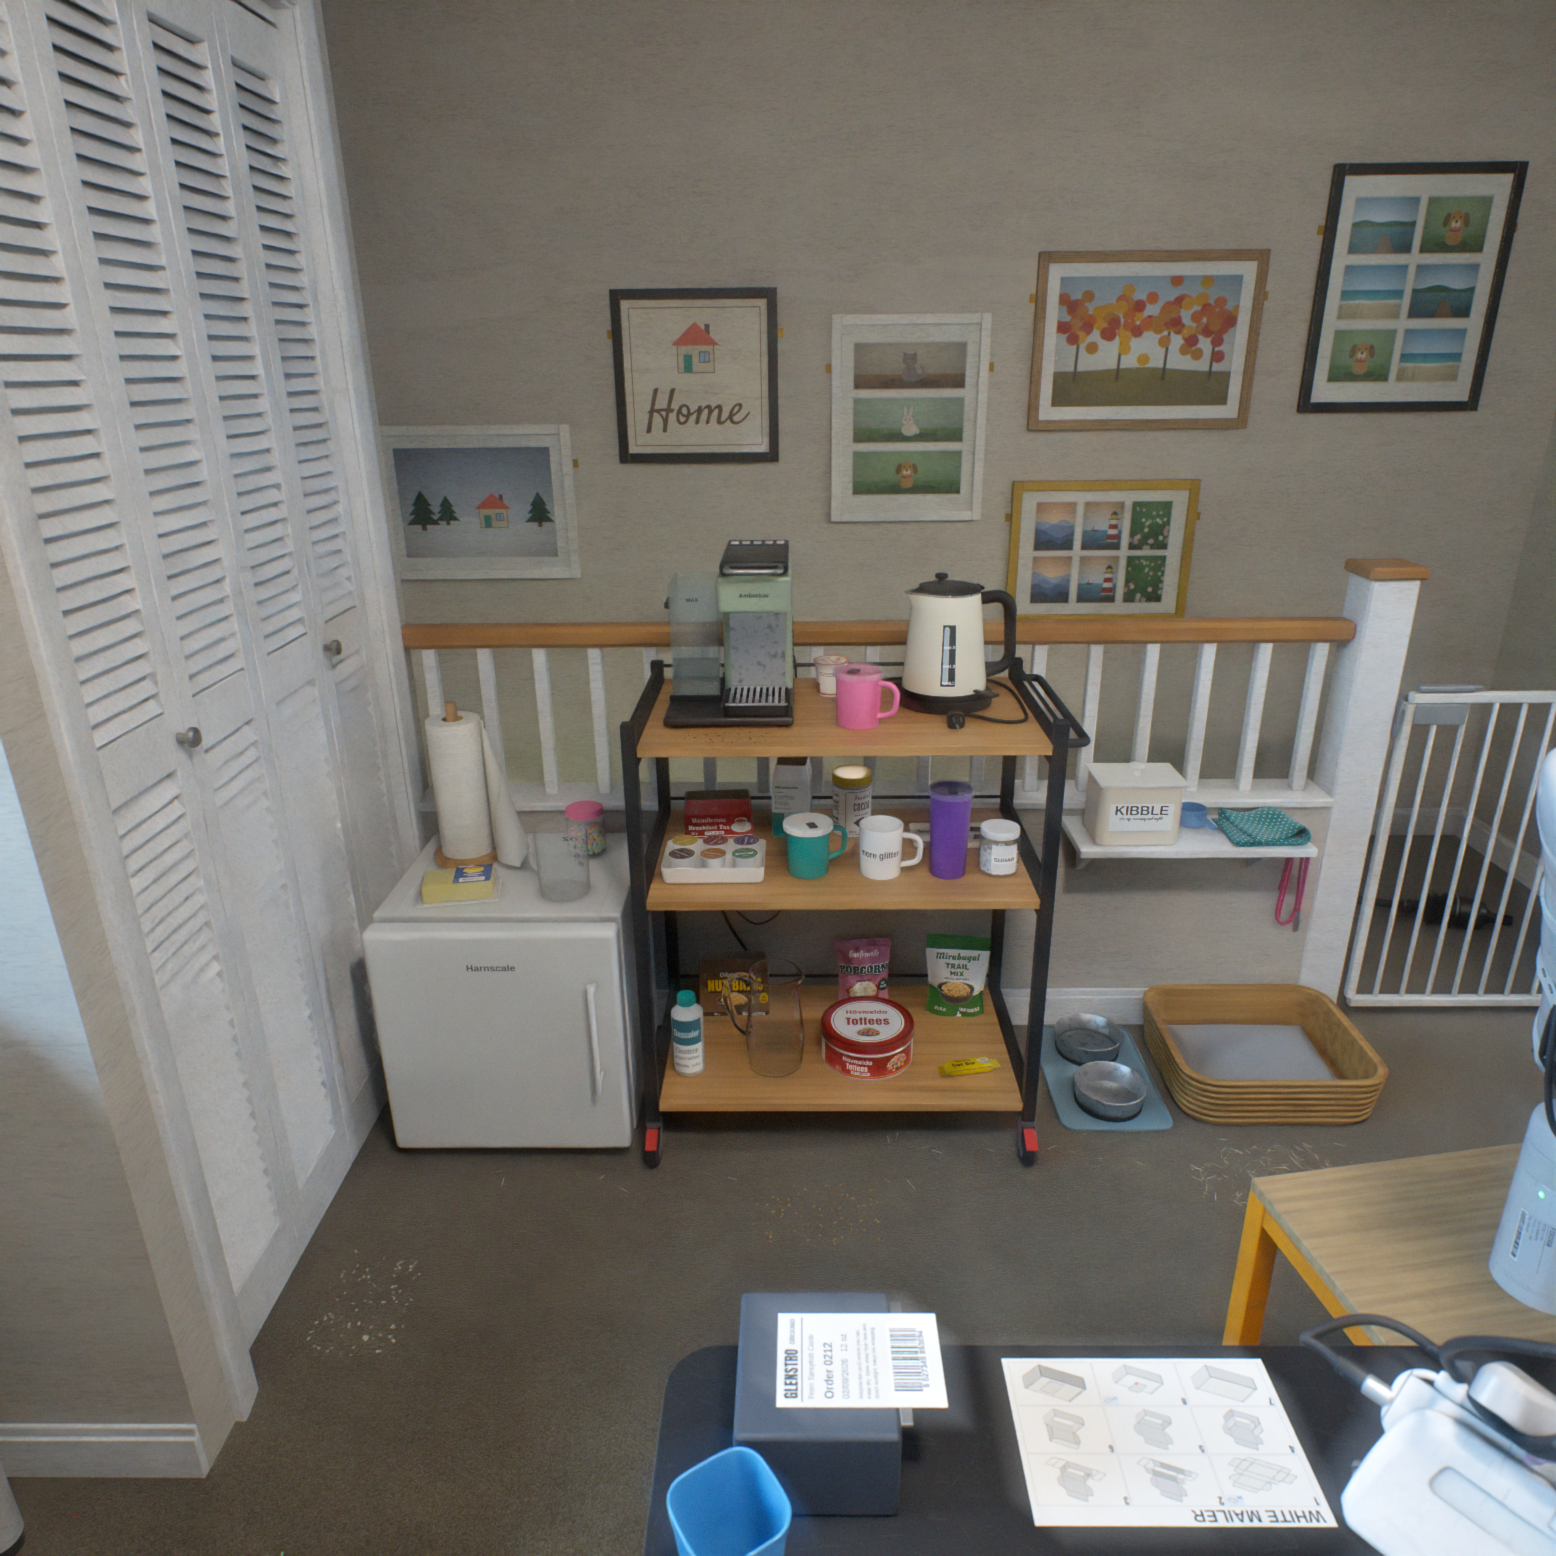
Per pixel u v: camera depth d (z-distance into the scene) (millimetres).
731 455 3135
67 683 1239
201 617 1606
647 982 1995
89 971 1296
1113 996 2541
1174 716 3428
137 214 1447
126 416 1415
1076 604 3293
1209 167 2878
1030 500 3183
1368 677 2266
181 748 1537
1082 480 3158
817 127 2855
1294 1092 2178
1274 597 3289
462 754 2115
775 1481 652
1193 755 2370
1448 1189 1265
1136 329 3013
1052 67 2800
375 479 2143
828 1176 2097
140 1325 1454
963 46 2786
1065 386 3069
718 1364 845
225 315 1673
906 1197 2042
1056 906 2466
